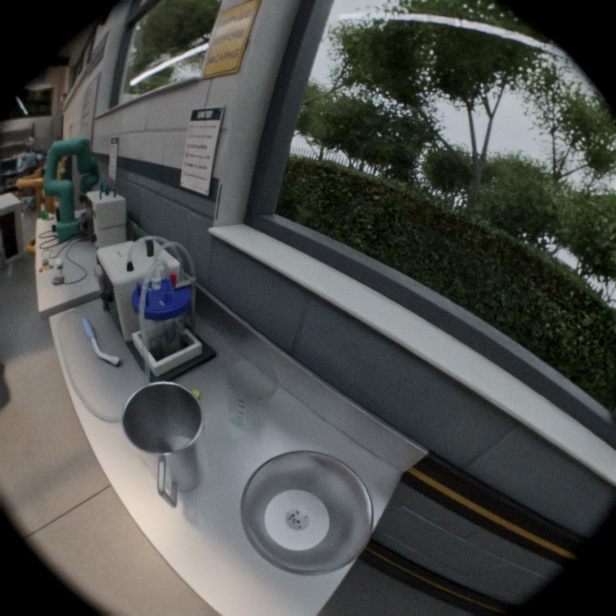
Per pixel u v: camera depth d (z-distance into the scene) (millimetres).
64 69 2435
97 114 1093
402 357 411
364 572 761
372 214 4405
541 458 287
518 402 315
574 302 2638
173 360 485
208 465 368
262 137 532
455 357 379
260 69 403
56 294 554
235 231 593
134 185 843
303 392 527
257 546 216
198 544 252
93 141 1212
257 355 579
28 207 3078
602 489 201
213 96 450
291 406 526
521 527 307
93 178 902
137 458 328
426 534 515
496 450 343
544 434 266
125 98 3479
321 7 324
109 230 778
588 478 224
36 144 3032
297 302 509
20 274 1595
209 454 386
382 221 4292
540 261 2921
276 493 344
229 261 593
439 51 3025
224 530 284
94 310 566
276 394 543
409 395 425
